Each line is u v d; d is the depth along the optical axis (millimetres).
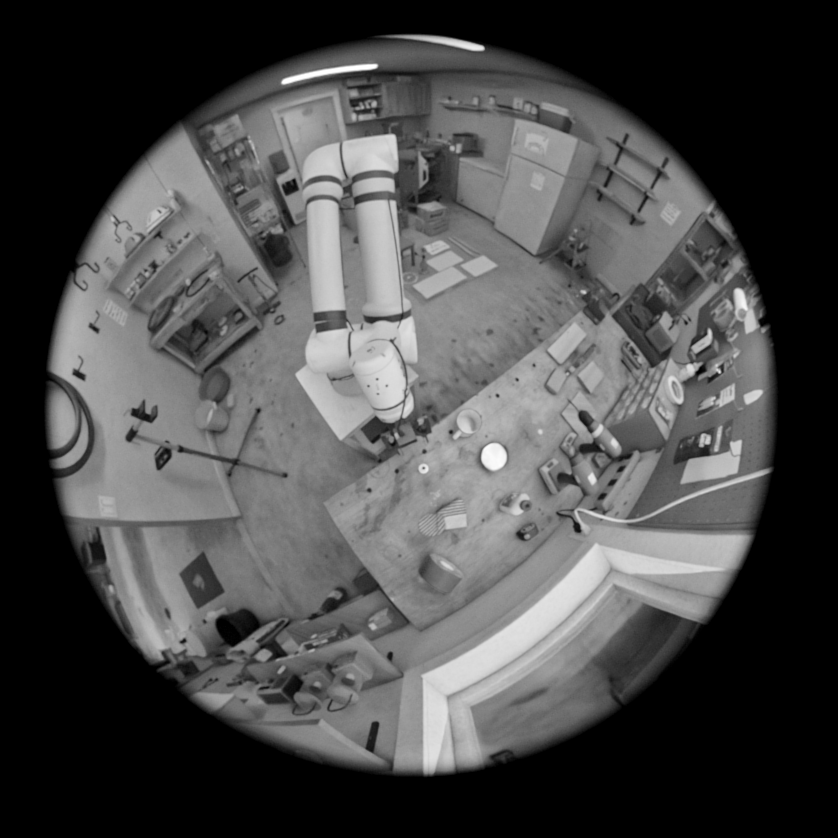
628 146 679
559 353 915
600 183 1335
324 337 541
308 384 968
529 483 768
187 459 1290
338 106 1520
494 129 1703
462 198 2740
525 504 593
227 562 1408
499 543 705
